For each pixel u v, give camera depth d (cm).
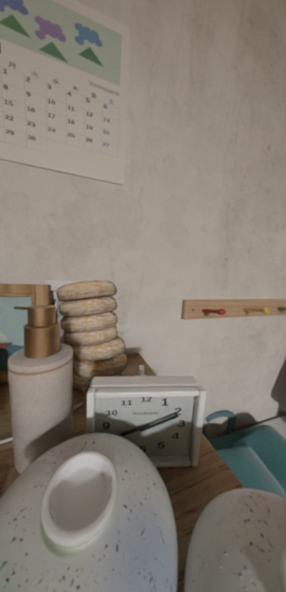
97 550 7.4
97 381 16.5
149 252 39.6
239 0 37.2
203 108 38.4
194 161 39.6
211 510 9.5
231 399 56.2
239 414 58.6
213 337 49.7
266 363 58.9
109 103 32.3
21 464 15.3
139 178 36.4
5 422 21.1
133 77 33.1
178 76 35.7
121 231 36.9
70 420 17.5
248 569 7.1
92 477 10.1
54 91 29.5
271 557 7.4
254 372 57.7
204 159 40.3
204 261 44.7
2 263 31.2
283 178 48.7
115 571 7.0
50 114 29.8
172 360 46.4
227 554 7.6
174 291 43.3
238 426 59.5
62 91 29.9
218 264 46.2
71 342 27.0
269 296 54.3
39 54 28.2
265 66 41.5
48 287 27.3
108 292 25.5
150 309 41.9
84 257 35.4
